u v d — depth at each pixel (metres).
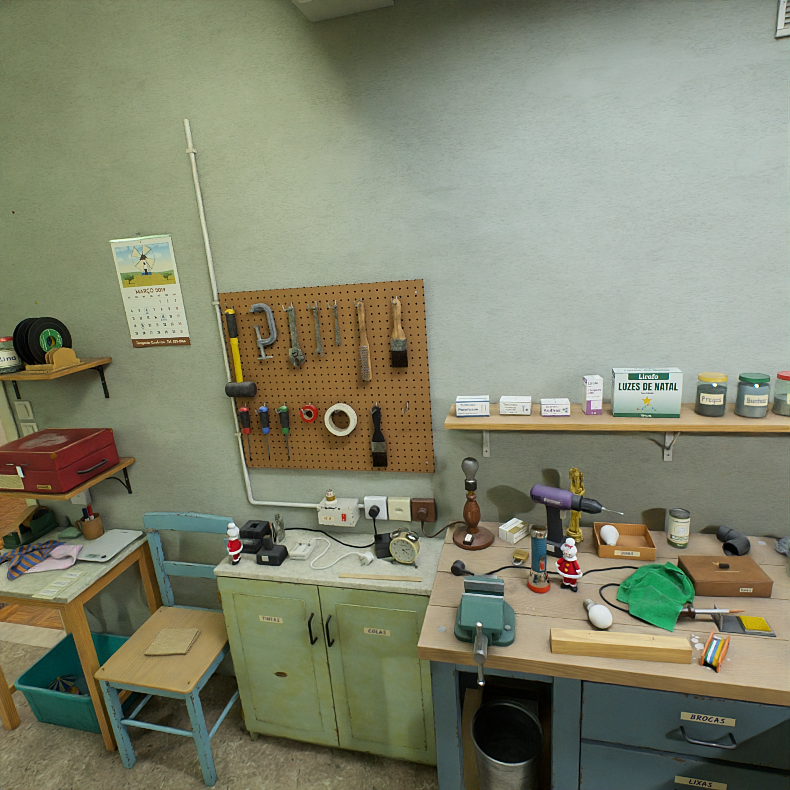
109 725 1.974
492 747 1.602
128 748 1.913
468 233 1.535
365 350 1.675
